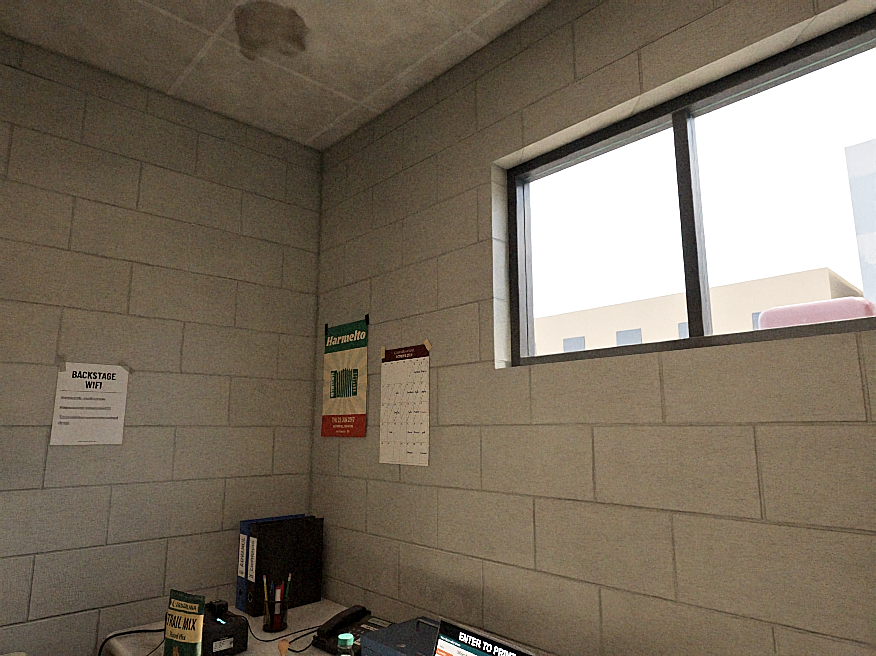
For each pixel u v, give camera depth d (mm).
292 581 2183
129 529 2022
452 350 1958
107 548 1970
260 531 2117
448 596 1838
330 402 2476
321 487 2456
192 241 2306
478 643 1253
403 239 2235
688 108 1531
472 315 1907
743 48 1350
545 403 1648
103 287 2064
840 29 1276
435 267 2075
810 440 1157
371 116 2476
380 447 2181
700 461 1311
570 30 1742
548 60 1793
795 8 1275
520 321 1862
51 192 1991
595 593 1464
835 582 1100
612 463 1472
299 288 2614
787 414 1193
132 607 1998
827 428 1139
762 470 1215
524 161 1920
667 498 1357
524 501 1662
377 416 2225
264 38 1980
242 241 2453
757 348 1250
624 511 1432
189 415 2212
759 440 1226
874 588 1056
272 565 2134
